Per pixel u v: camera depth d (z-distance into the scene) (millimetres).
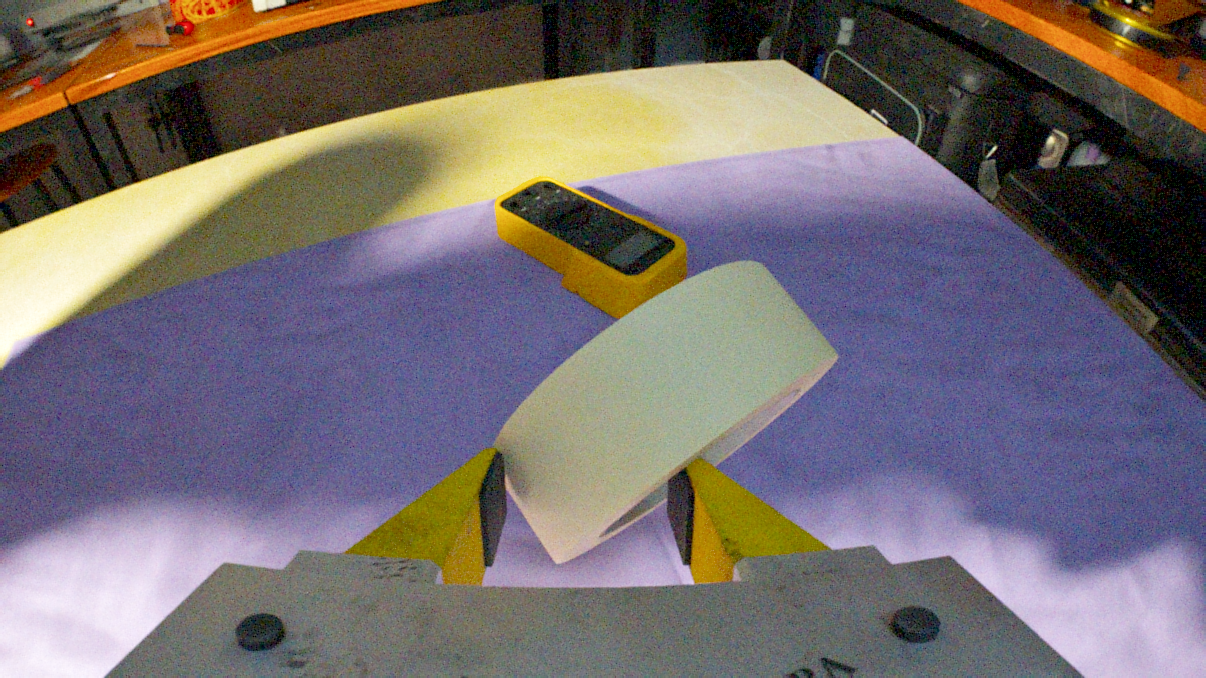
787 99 703
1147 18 469
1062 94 2169
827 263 463
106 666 218
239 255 459
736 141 607
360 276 438
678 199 518
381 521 298
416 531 110
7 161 1050
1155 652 232
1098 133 810
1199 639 232
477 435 341
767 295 161
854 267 461
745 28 1810
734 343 145
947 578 71
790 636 63
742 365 142
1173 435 341
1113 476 318
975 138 764
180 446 320
